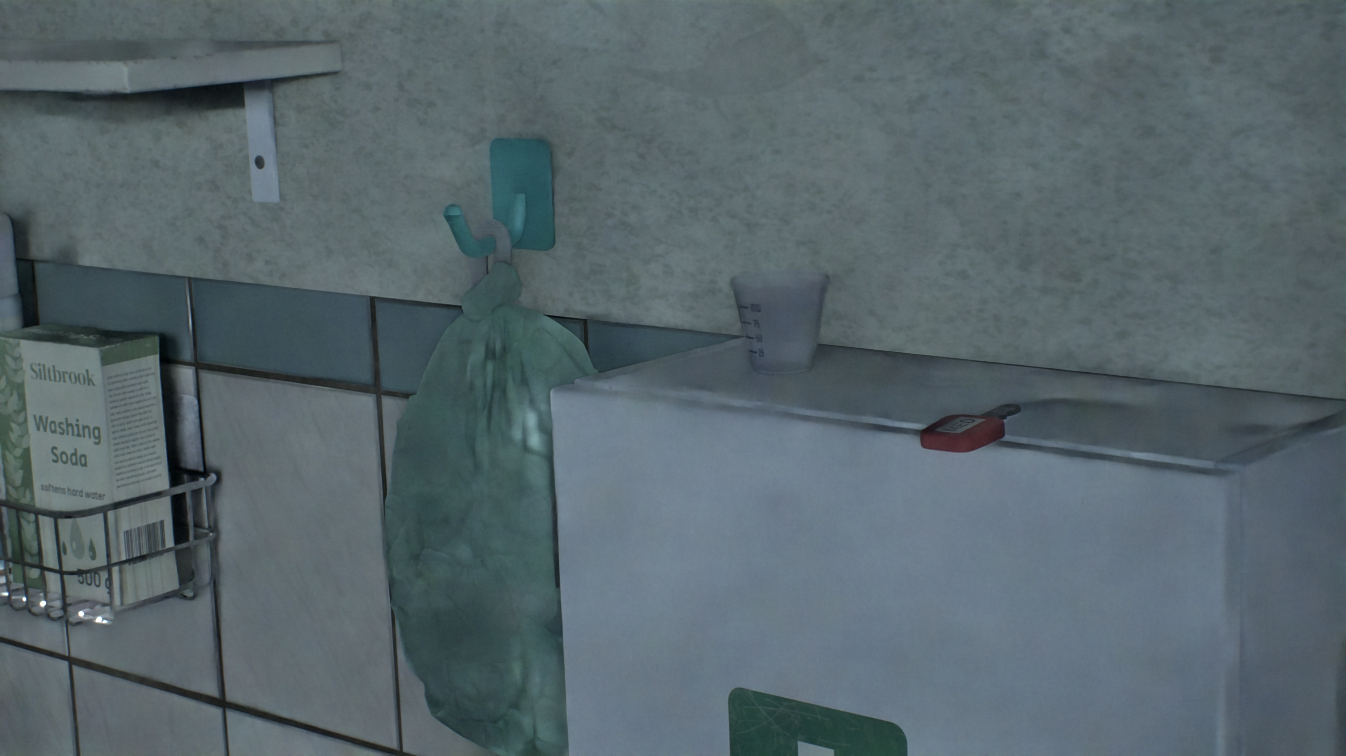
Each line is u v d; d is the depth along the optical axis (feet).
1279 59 3.055
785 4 3.560
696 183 3.731
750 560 3.197
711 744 3.302
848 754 3.141
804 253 3.615
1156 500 2.770
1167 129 3.177
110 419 4.430
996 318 3.407
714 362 3.508
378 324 4.278
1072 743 2.905
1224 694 2.761
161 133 4.597
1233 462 2.764
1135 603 2.813
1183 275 3.199
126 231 4.723
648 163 3.789
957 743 3.021
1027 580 2.908
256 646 4.676
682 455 3.245
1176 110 3.163
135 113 4.639
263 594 4.632
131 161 4.674
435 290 4.166
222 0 4.411
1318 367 3.093
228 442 4.620
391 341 4.263
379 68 4.164
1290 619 2.866
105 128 4.711
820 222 3.585
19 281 4.994
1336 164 3.029
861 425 3.060
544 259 3.977
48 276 4.923
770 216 3.645
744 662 3.236
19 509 4.411
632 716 3.394
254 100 4.372
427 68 4.084
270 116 4.357
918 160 3.449
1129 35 3.190
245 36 4.386
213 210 4.533
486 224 3.929
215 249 4.549
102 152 4.731
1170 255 3.206
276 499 4.554
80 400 4.453
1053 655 2.902
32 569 4.631
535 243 3.962
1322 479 2.894
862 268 3.548
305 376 4.437
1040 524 2.882
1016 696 2.948
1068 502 2.850
